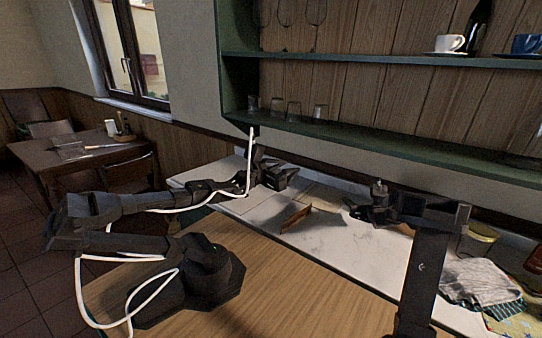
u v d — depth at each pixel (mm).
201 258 577
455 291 649
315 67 1072
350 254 794
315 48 1042
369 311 616
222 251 680
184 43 1529
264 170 642
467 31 706
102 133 2346
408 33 834
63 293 1556
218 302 613
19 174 2980
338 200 1090
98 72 2579
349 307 624
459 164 678
